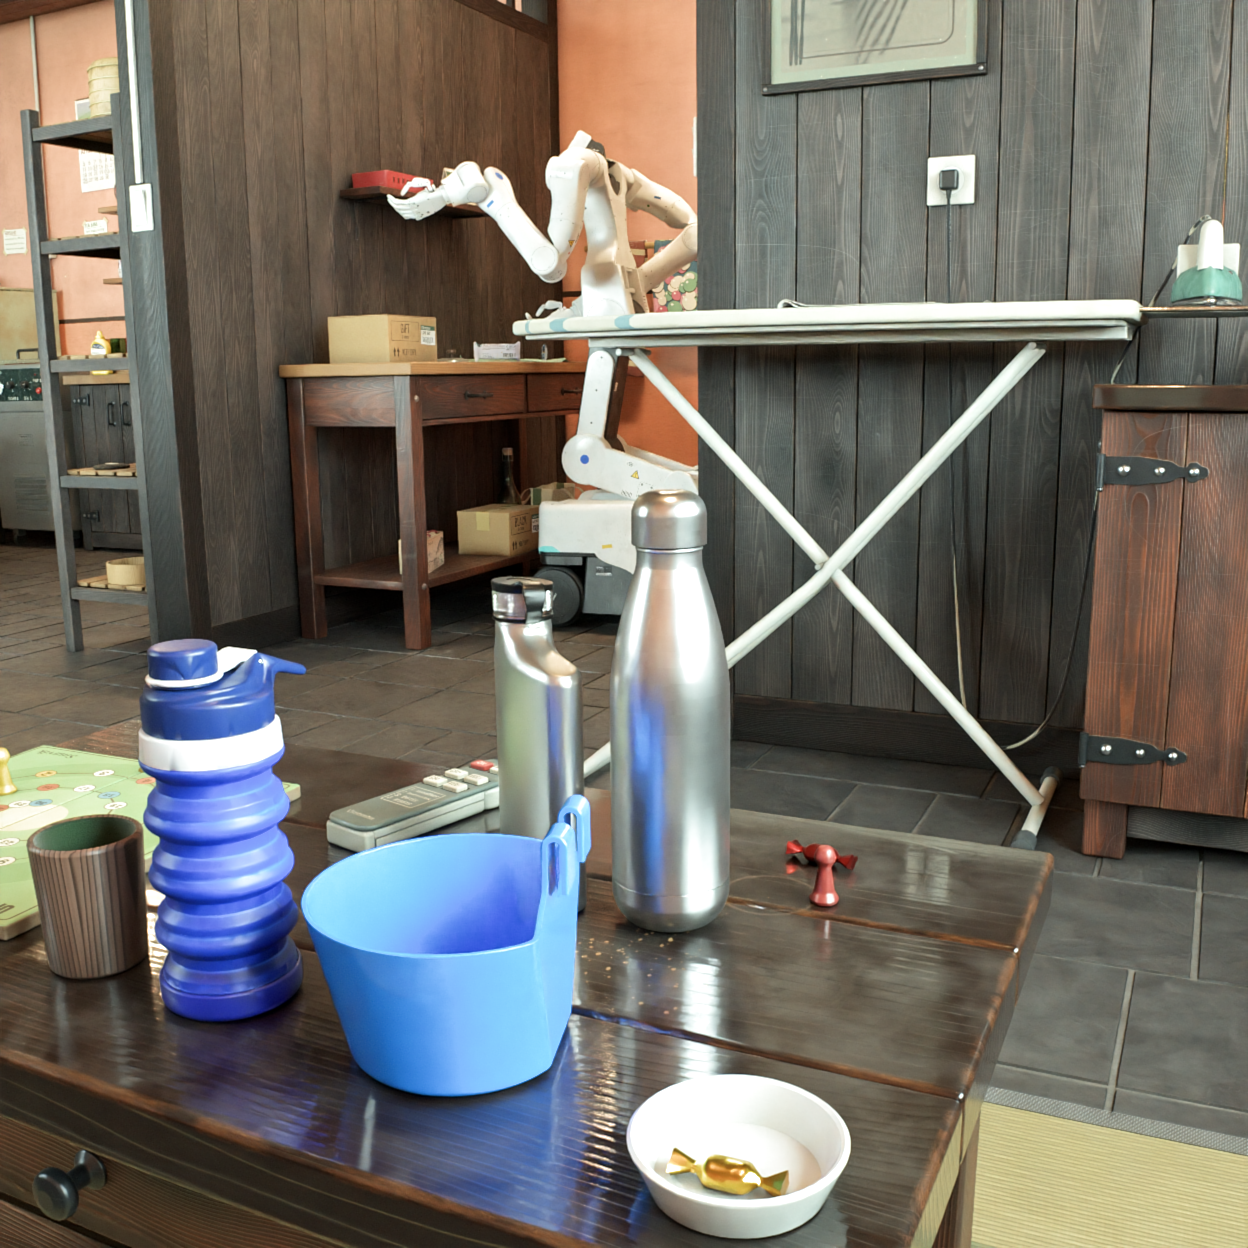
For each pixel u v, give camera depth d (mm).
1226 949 1641
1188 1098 1302
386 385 3435
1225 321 2089
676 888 732
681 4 4598
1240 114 2019
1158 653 1842
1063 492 2256
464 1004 553
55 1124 609
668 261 3921
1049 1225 1105
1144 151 2093
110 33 5799
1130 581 1841
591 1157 534
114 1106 585
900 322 1927
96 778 1019
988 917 764
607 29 4740
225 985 645
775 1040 627
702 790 725
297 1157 537
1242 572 1771
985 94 2187
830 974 696
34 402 5685
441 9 4125
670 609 710
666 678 709
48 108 6055
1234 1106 1284
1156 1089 1322
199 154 3213
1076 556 2267
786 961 712
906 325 1929
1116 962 1614
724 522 2553
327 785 1032
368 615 4029
